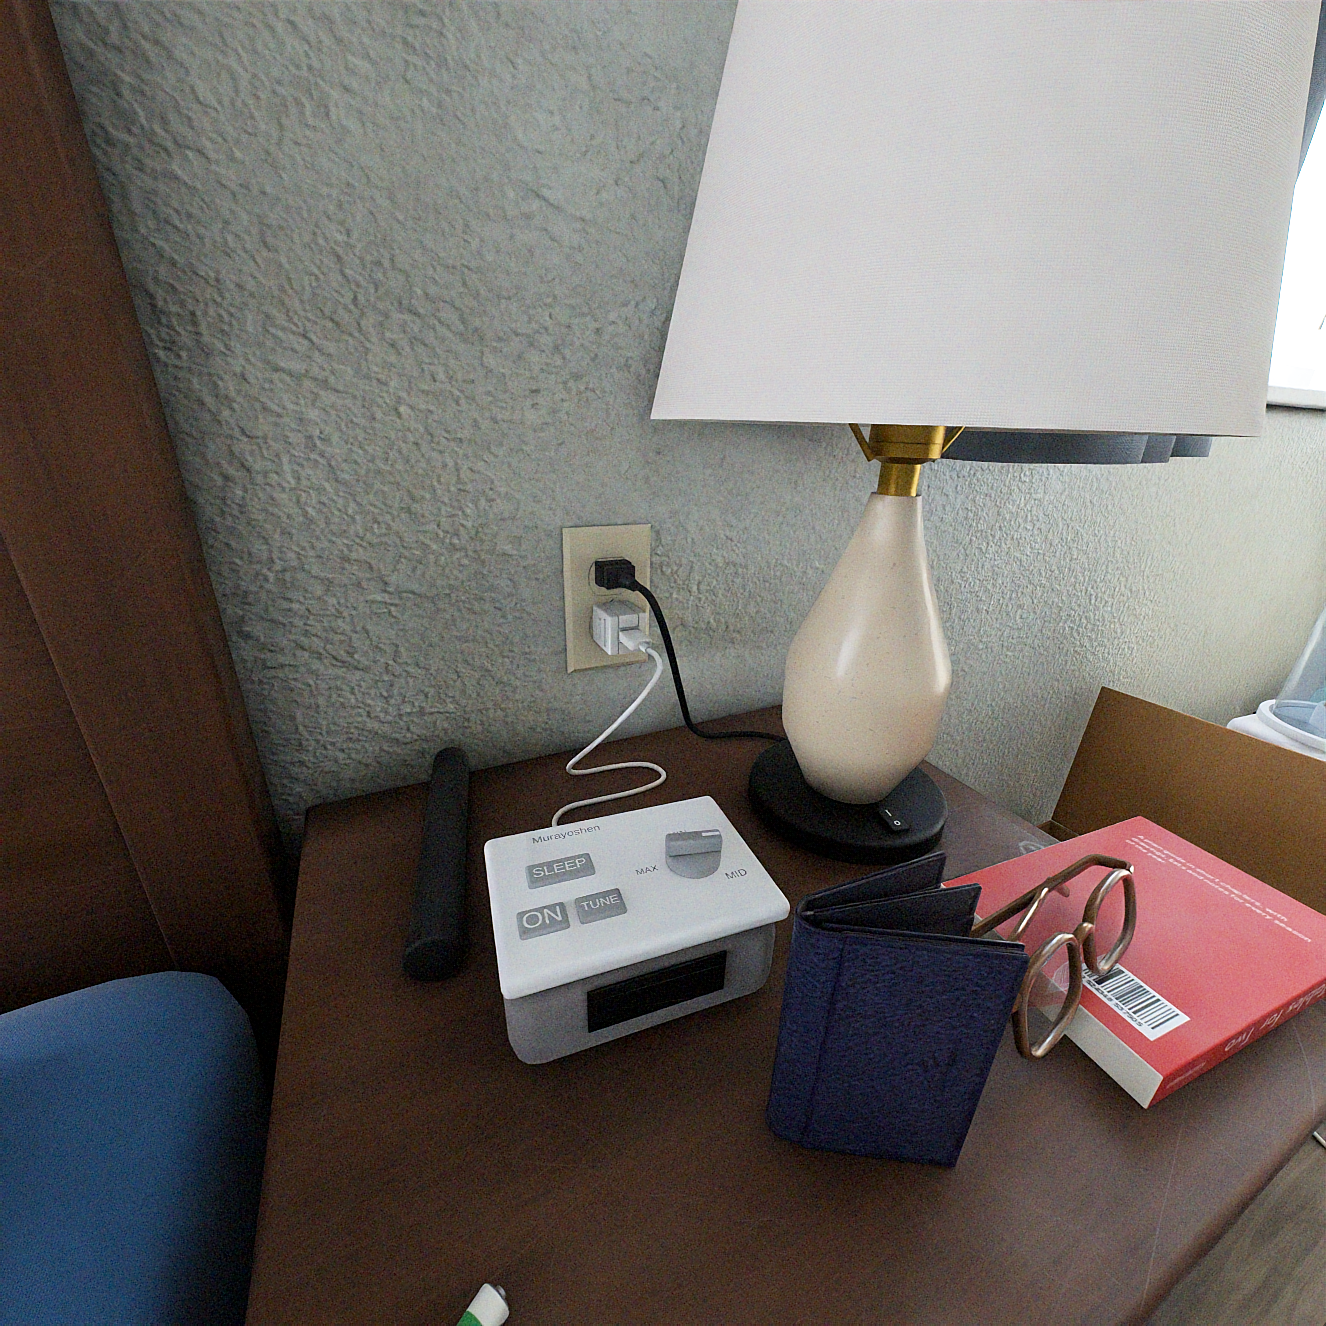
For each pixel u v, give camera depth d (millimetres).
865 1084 201
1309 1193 720
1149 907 309
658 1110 228
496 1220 195
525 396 377
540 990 216
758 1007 269
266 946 368
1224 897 317
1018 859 340
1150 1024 247
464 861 329
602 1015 232
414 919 282
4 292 227
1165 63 175
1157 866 339
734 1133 221
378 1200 199
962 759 771
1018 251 185
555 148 338
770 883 260
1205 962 277
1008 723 791
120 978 345
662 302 395
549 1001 222
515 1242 190
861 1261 189
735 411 236
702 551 478
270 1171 206
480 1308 169
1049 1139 223
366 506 359
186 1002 314
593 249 365
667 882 258
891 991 184
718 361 242
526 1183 205
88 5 249
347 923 306
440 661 414
